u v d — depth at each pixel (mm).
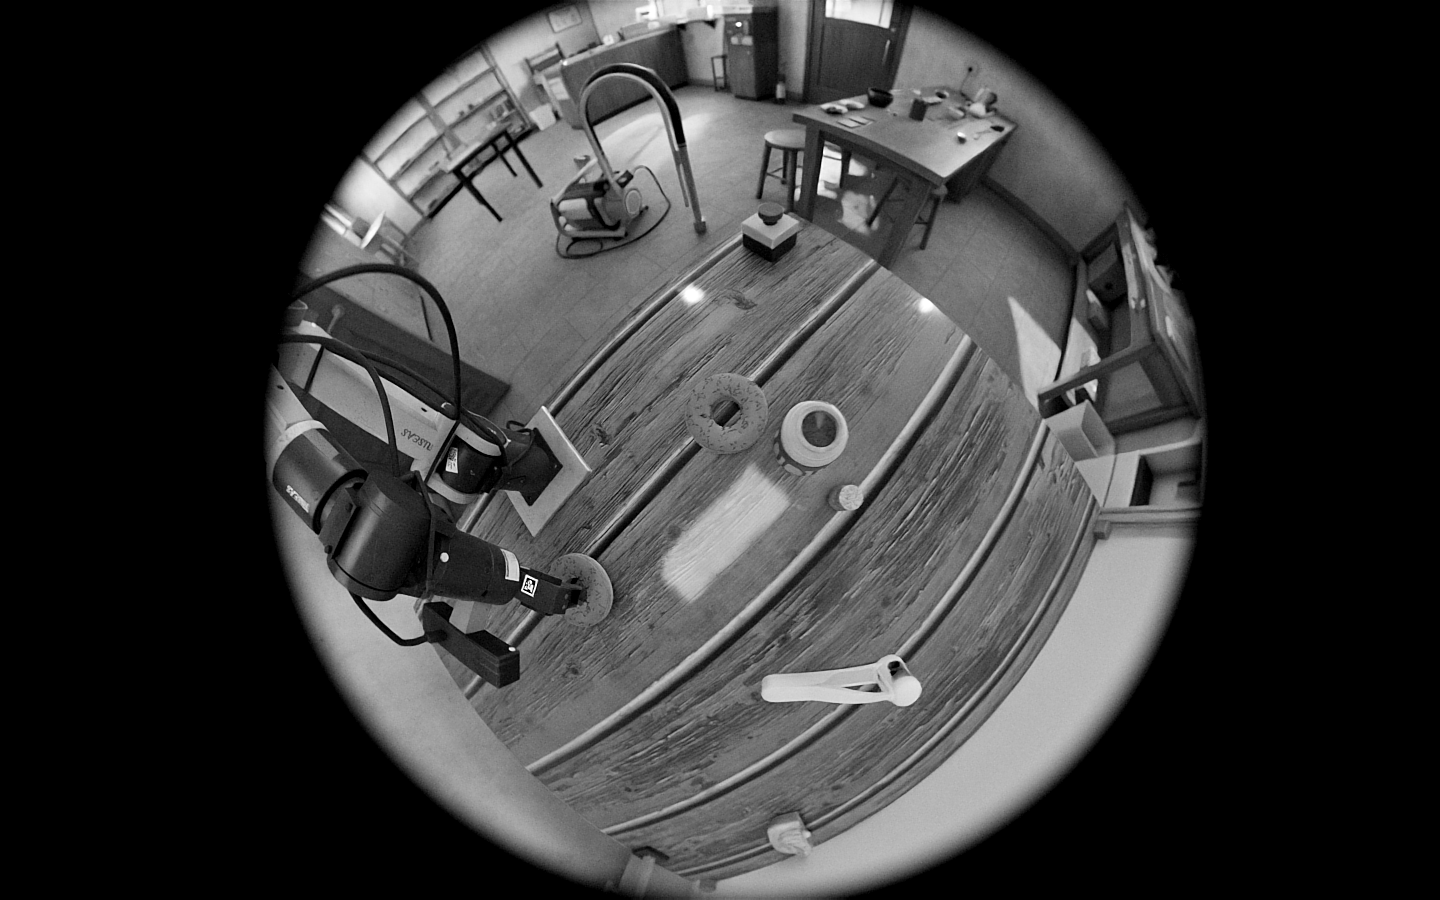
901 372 372
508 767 456
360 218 1184
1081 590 256
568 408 401
